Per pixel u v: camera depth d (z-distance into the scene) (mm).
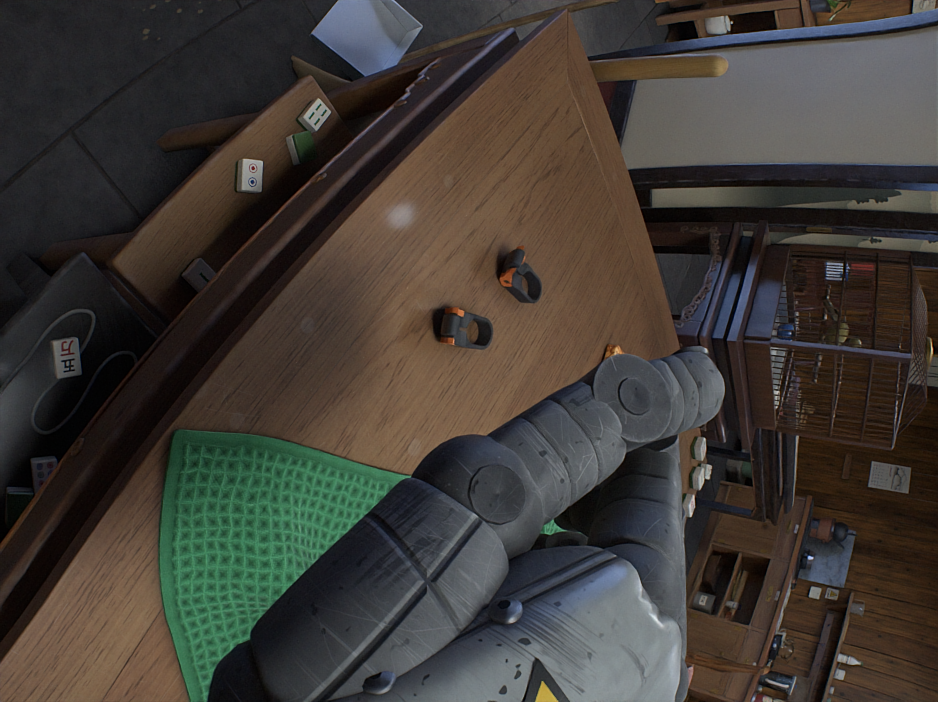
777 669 3459
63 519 267
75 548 225
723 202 1116
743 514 2908
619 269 629
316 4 1082
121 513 240
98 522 231
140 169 864
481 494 100
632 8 2299
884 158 740
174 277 536
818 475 4323
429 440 411
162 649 257
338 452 346
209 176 550
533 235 487
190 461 265
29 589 250
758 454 2403
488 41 536
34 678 203
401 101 494
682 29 2832
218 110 961
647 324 711
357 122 1014
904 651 3073
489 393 461
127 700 240
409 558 89
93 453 289
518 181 462
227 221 575
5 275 705
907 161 713
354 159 433
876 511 3841
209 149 807
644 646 87
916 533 3545
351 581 86
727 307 876
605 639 85
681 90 1040
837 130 806
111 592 235
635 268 664
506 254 459
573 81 516
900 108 743
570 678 80
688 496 918
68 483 287
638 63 498
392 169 358
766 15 2484
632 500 119
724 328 851
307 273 314
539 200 489
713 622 3566
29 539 267
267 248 371
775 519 2759
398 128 439
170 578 258
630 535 108
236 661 82
